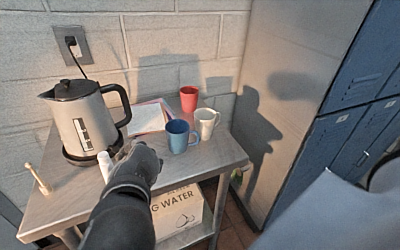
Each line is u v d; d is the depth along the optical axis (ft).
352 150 3.295
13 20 1.896
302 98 2.295
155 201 2.840
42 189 1.614
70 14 2.028
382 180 0.519
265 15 2.558
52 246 3.822
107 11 2.139
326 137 2.531
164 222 2.771
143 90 2.840
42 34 2.029
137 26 2.341
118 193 0.780
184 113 2.726
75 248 1.912
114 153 2.024
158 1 2.285
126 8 2.194
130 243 0.569
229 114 3.885
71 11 2.018
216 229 3.170
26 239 1.457
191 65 2.935
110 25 2.222
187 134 1.991
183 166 1.978
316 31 1.973
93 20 2.133
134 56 2.521
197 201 2.875
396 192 0.456
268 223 3.665
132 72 2.627
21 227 1.458
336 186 0.502
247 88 3.266
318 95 2.098
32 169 1.509
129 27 2.312
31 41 2.027
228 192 4.941
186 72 2.967
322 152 2.792
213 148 2.206
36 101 2.348
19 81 2.174
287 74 2.427
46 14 1.958
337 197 0.475
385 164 0.542
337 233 0.390
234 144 2.276
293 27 2.208
